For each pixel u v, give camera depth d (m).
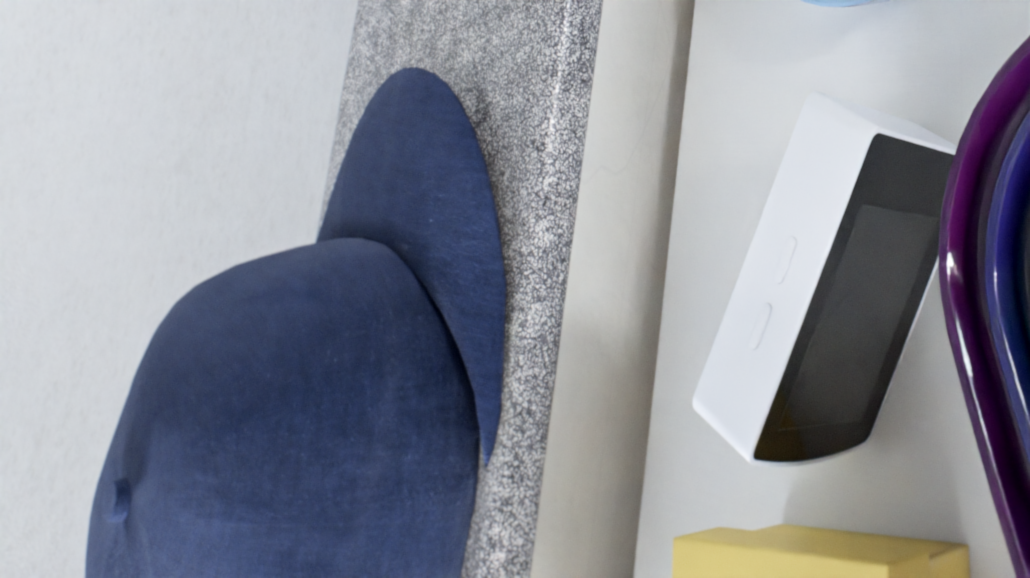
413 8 0.480
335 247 0.403
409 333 0.383
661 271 0.465
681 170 0.436
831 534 0.345
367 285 0.387
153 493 0.342
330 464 0.350
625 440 0.441
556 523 0.408
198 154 1.296
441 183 0.410
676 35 0.482
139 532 0.342
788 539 0.320
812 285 0.299
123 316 1.218
